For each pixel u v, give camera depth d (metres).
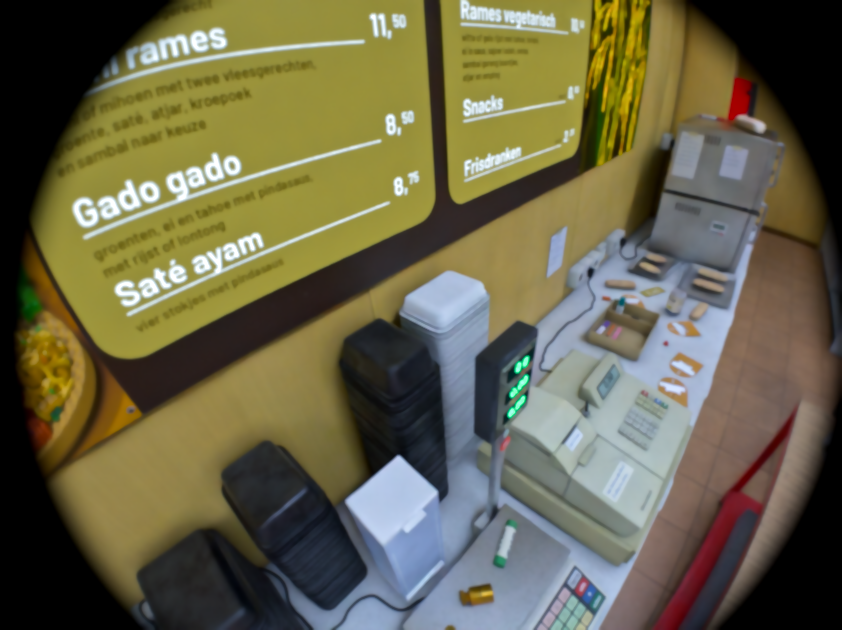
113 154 0.337
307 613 0.738
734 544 1.283
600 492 0.723
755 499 1.642
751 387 2.238
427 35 0.570
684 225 1.752
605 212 1.633
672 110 1.922
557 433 0.782
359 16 0.470
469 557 0.725
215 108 0.395
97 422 0.424
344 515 0.923
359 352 0.649
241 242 0.486
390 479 0.612
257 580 0.646
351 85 0.509
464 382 0.854
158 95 0.345
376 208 0.636
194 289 0.462
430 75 0.610
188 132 0.385
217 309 0.496
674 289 1.454
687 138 1.548
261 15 0.383
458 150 0.730
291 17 0.408
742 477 1.504
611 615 1.353
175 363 0.483
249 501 0.539
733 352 2.518
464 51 0.634
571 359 1.024
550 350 1.376
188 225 0.427
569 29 0.843
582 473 0.753
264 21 0.388
